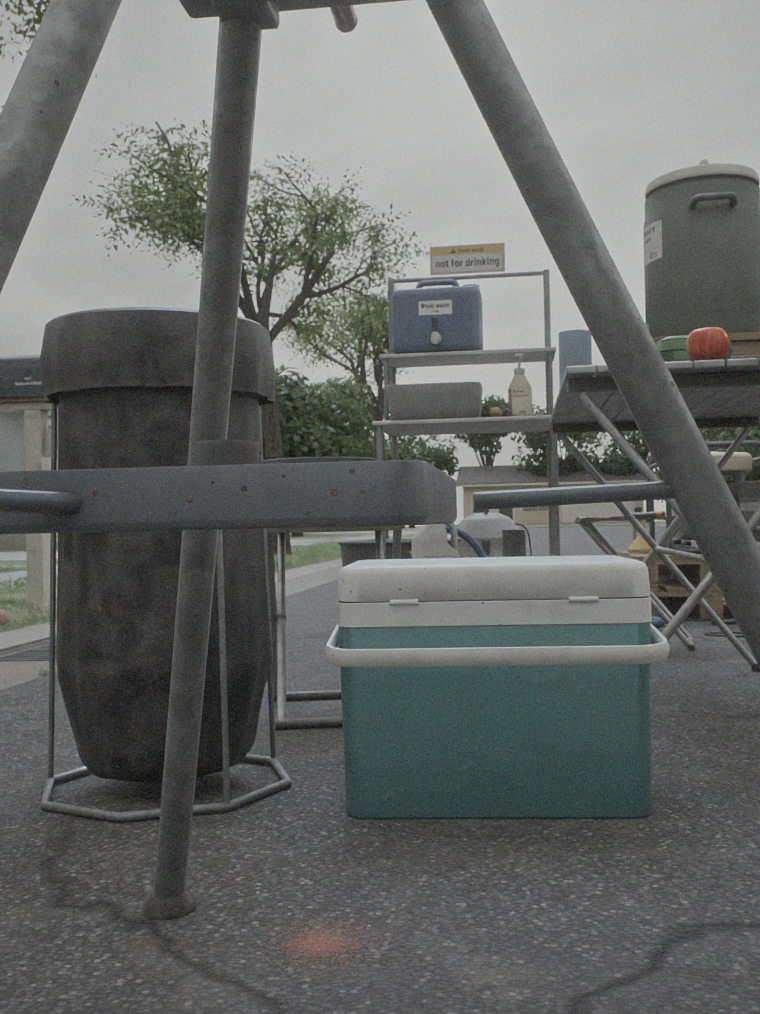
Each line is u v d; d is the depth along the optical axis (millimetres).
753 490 4238
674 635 3602
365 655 1382
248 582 1596
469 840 1344
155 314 1494
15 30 4657
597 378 1900
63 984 953
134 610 1505
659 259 2608
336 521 543
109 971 977
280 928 1067
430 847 1318
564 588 1429
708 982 928
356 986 931
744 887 1160
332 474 543
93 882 1221
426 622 1438
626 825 1396
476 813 1438
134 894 1177
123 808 1537
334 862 1269
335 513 543
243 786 1646
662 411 651
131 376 1487
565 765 1430
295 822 1442
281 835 1383
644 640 1430
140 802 1567
